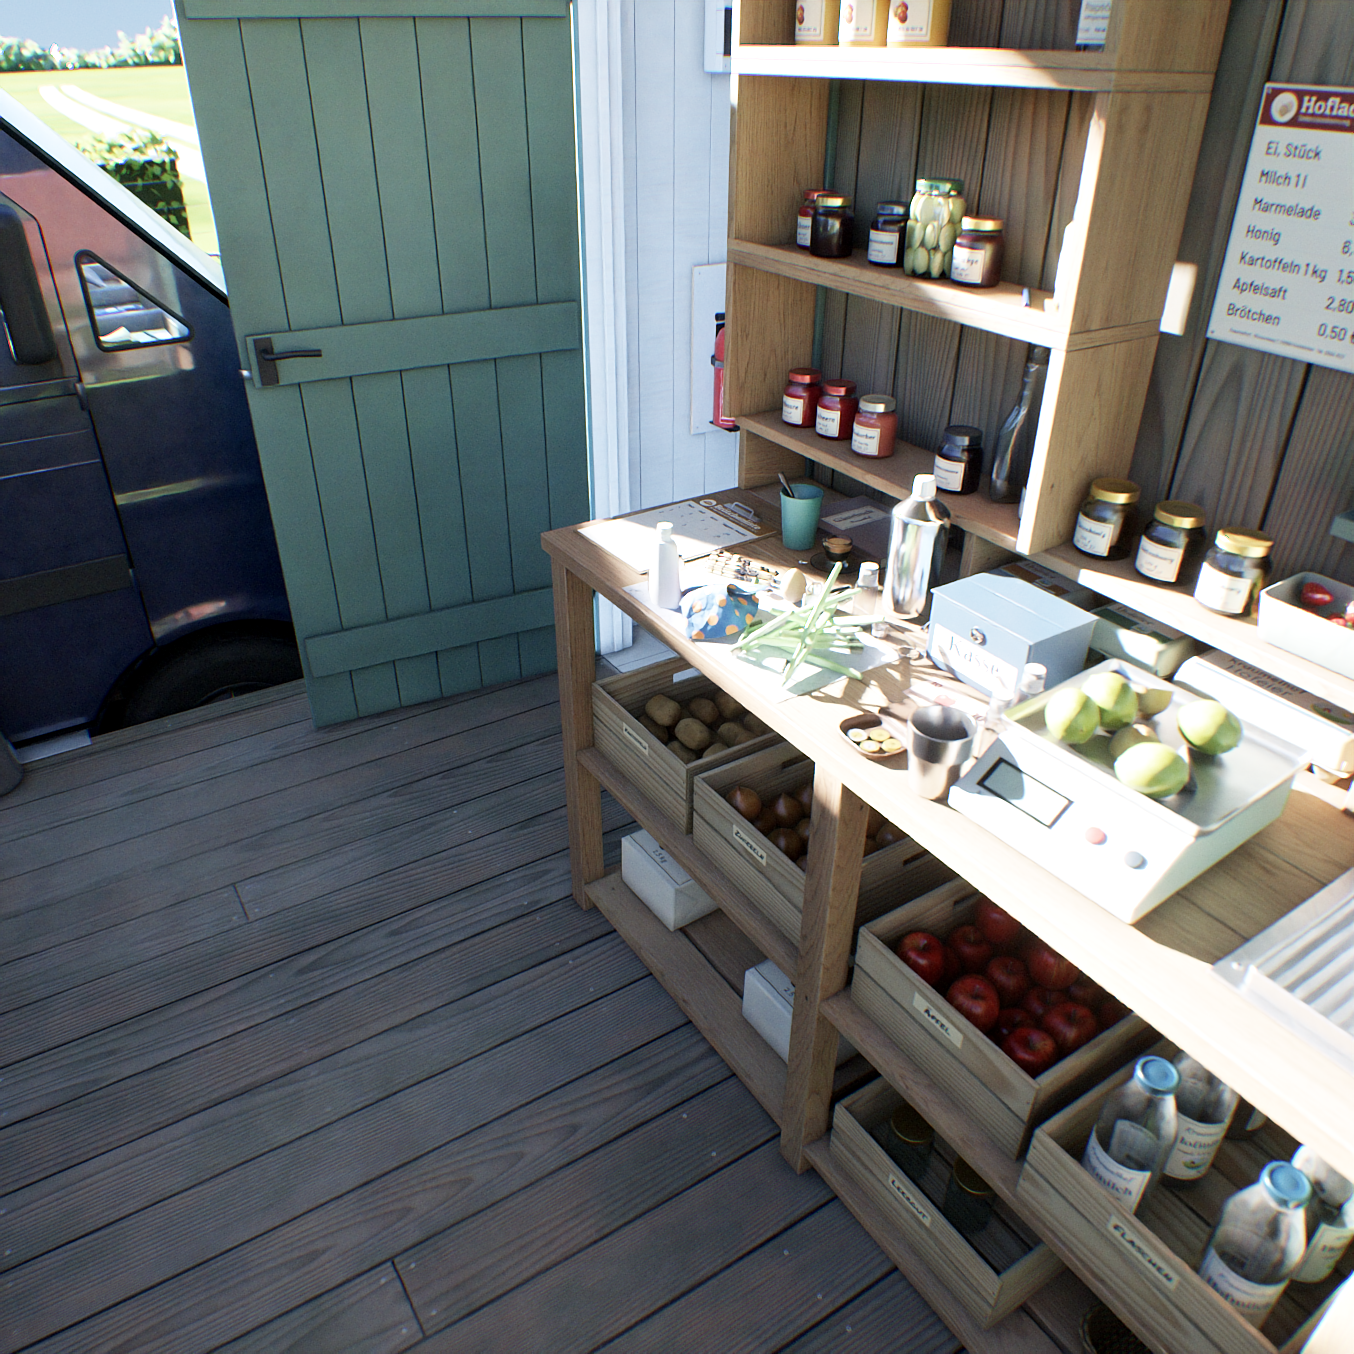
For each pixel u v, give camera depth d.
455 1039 2.062
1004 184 1.591
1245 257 1.310
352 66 2.244
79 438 2.639
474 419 2.752
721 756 1.870
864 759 1.328
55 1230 1.708
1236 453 1.403
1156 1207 1.282
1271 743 1.197
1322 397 1.286
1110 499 1.433
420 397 2.661
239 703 3.104
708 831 1.827
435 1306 1.616
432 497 2.803
